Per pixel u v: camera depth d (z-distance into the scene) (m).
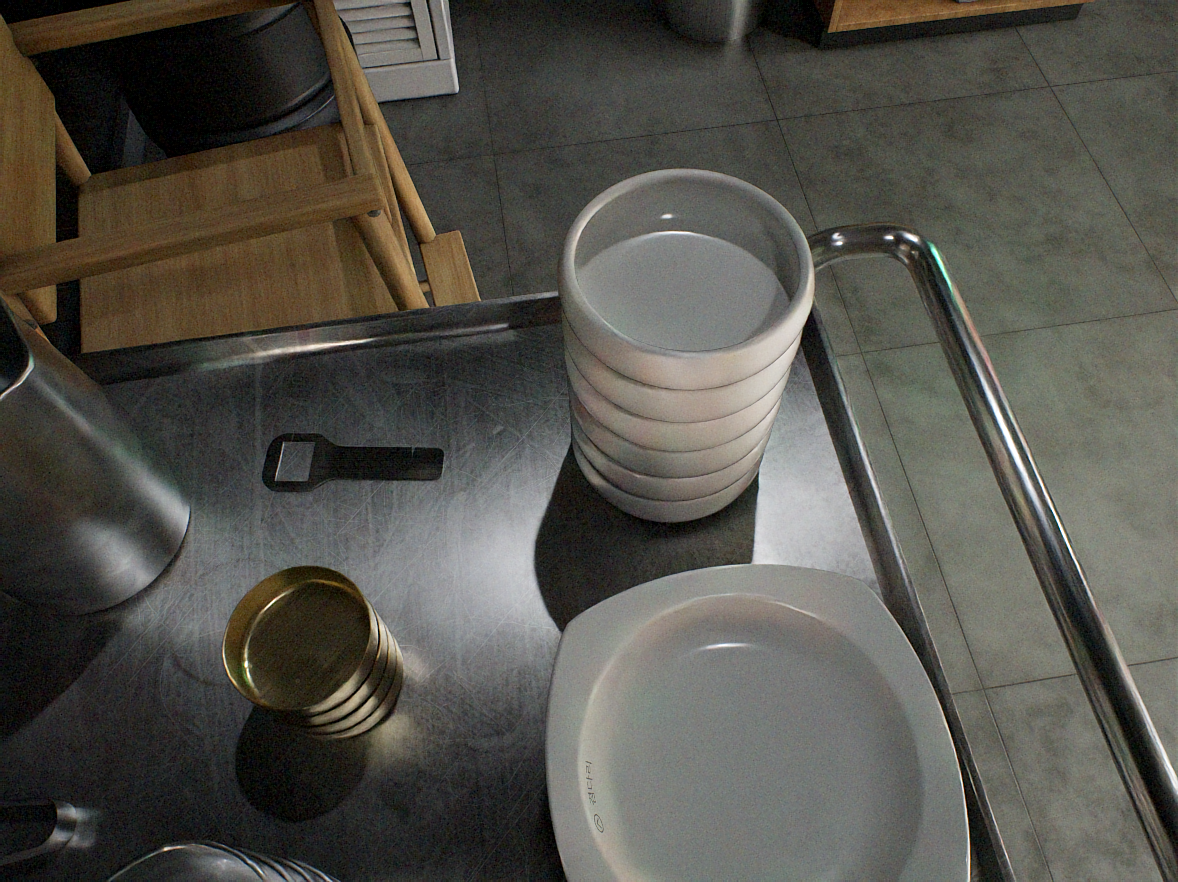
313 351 0.583
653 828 0.365
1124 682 0.416
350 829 0.444
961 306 0.522
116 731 0.469
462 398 0.566
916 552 1.401
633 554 0.513
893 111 1.879
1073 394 1.536
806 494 0.529
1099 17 2.015
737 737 0.382
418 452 0.545
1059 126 1.850
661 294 0.415
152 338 0.939
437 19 1.762
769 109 1.888
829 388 0.555
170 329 0.944
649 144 1.844
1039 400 1.531
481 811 0.447
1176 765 1.242
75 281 1.603
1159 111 1.866
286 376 0.576
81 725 0.471
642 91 1.922
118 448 0.447
